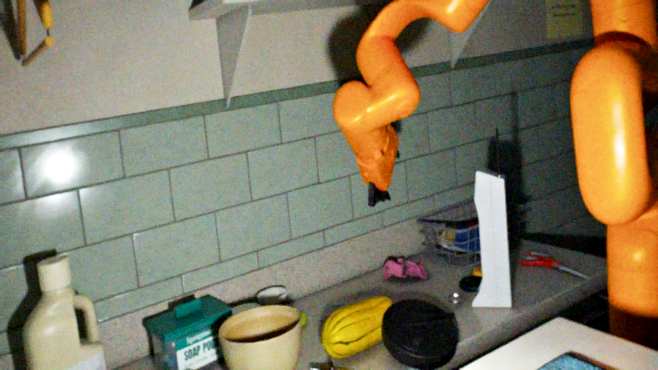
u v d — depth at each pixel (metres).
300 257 1.517
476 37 1.835
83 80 1.240
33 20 1.186
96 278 1.268
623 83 0.749
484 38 1.853
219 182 1.406
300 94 1.507
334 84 1.560
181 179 1.356
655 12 0.810
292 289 1.509
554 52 2.033
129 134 1.290
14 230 1.181
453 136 1.797
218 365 1.228
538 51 1.978
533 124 1.986
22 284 1.193
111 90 1.271
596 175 0.786
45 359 1.056
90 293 1.263
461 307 1.328
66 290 1.092
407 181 1.710
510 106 1.923
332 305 1.448
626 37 0.805
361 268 1.620
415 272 1.519
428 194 1.754
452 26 0.931
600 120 0.771
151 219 1.324
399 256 1.689
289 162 1.503
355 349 1.144
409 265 1.531
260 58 1.452
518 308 1.281
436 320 1.120
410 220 1.705
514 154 1.944
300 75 1.513
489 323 1.232
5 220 1.172
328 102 1.556
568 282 1.375
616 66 0.754
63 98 1.221
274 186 1.483
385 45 1.008
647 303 0.831
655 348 0.836
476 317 1.268
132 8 1.286
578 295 1.362
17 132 1.180
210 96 1.389
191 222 1.374
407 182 1.710
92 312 1.143
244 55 1.429
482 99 1.857
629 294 0.844
